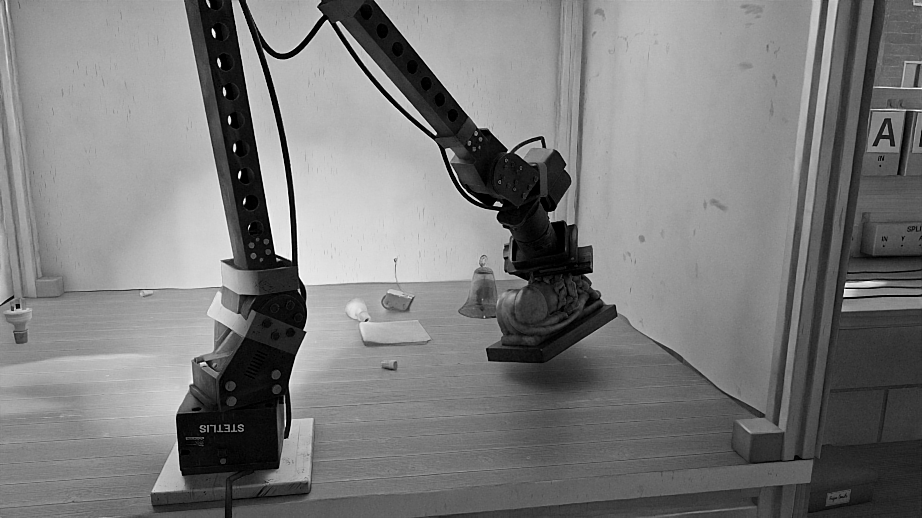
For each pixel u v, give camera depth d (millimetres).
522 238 972
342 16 735
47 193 1394
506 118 1526
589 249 1027
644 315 1213
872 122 1555
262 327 693
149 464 743
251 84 1422
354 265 1543
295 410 883
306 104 1447
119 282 1455
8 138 1320
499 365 1053
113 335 1165
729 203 943
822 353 750
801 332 739
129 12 1353
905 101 1611
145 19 1360
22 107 1354
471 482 717
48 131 1370
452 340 1166
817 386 758
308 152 1468
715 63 973
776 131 849
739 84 913
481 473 735
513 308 979
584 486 731
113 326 1213
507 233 1581
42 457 755
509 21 1485
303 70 1432
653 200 1170
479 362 1064
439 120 833
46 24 1331
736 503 794
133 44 1367
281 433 746
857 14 677
